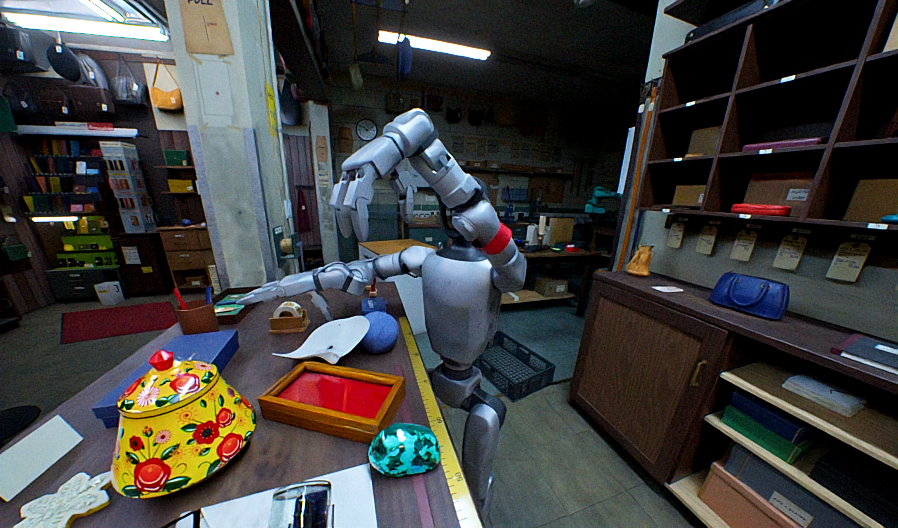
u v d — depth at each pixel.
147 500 0.288
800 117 0.891
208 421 0.299
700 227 1.222
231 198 0.932
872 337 0.762
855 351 0.648
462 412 1.609
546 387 1.840
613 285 1.301
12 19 2.032
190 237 3.081
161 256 3.151
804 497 0.756
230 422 0.321
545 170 4.438
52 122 2.695
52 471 0.309
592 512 1.074
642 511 1.074
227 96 0.840
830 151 0.693
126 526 0.262
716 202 1.021
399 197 0.434
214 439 0.300
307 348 0.568
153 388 0.275
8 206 2.491
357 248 4.142
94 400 0.425
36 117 2.643
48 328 2.323
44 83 2.576
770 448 0.820
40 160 2.644
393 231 4.225
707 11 1.047
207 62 0.798
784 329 0.807
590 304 1.449
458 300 0.642
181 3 0.736
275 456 0.353
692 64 1.098
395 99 3.565
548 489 1.168
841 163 0.727
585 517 1.056
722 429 0.922
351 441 0.383
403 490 0.319
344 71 3.390
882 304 0.760
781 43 0.879
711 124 1.152
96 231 3.065
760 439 0.843
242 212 0.955
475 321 0.649
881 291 0.760
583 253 2.680
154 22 2.196
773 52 0.880
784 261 0.938
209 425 0.299
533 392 1.785
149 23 2.298
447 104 3.880
